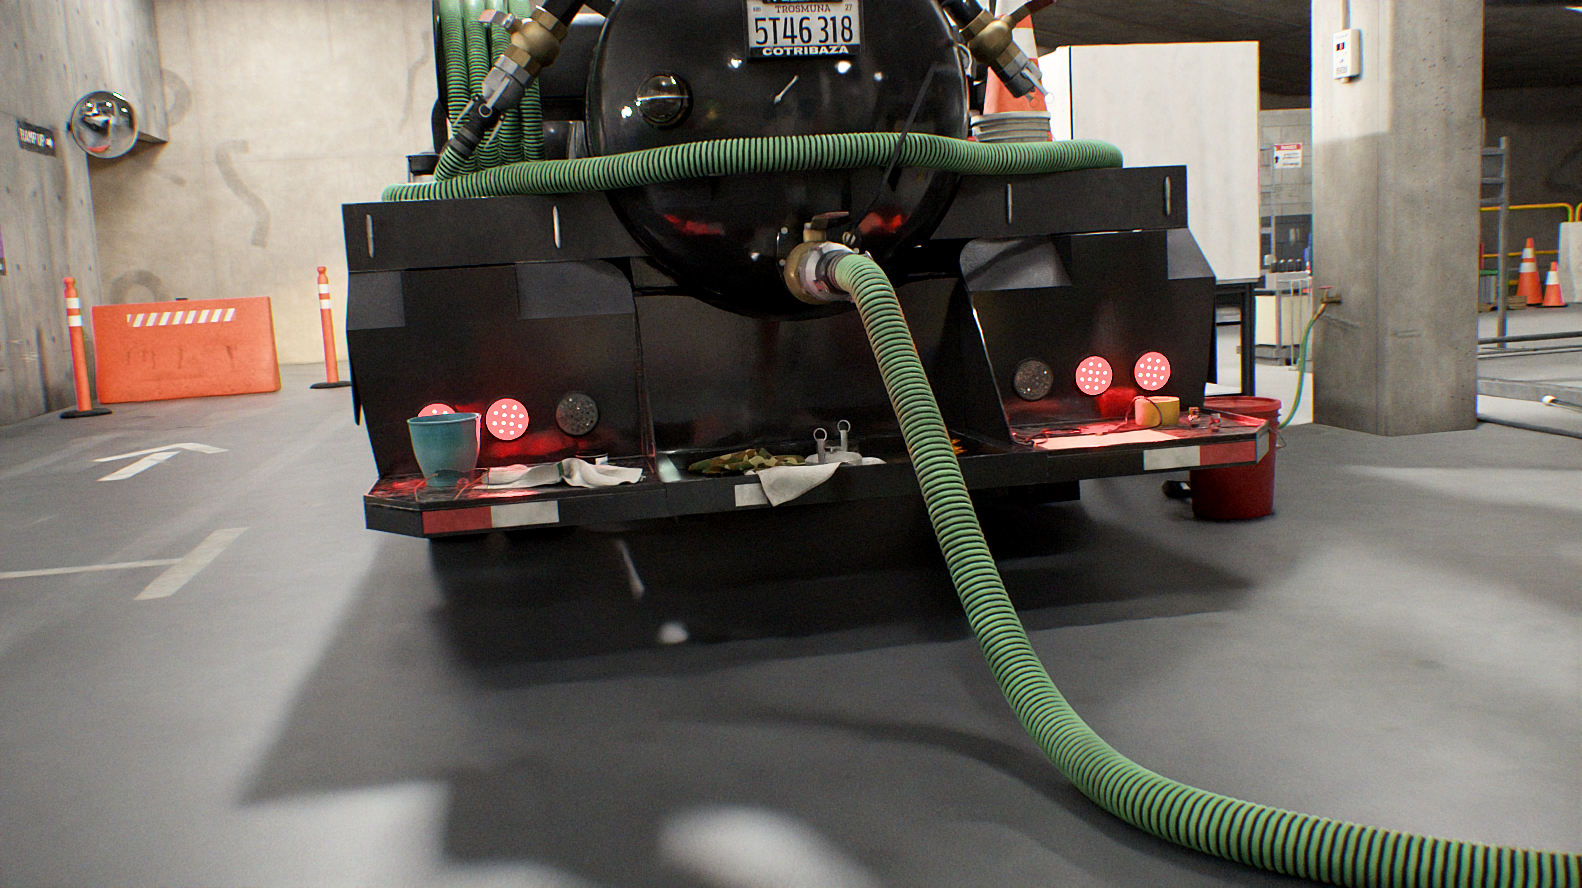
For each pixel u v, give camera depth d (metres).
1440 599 3.350
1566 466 5.038
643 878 2.063
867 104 3.576
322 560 4.592
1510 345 10.014
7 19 11.086
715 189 3.578
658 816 2.293
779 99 3.492
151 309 12.018
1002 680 2.497
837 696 2.867
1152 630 3.222
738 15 3.509
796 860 2.095
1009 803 2.265
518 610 3.756
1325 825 1.920
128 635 3.722
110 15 13.969
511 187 3.701
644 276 4.082
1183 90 5.736
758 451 3.626
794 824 2.230
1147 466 3.364
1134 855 2.048
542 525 3.104
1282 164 14.328
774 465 3.553
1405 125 5.815
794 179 3.574
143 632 3.746
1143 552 4.033
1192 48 5.720
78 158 12.588
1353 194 6.090
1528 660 2.850
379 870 2.143
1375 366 6.031
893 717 2.718
